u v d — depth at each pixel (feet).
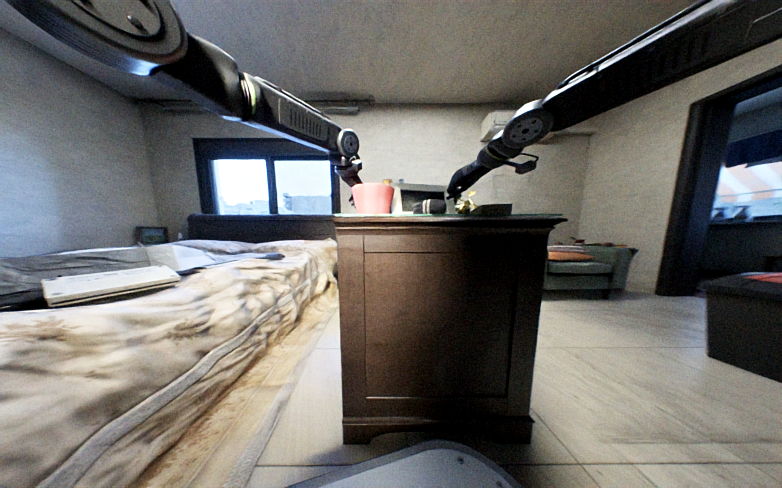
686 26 0.514
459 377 1.342
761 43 0.491
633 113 5.377
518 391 1.340
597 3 3.631
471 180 1.263
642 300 4.488
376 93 5.895
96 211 5.348
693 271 4.693
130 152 6.077
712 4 0.500
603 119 6.104
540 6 3.676
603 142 6.106
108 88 5.593
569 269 4.196
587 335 2.904
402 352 1.316
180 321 1.354
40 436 0.765
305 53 4.607
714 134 4.284
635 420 1.560
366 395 1.358
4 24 3.968
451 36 4.223
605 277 4.324
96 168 5.351
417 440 1.410
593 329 3.091
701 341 2.733
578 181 6.672
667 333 2.961
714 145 4.314
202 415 1.533
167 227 6.566
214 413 1.601
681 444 1.379
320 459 1.291
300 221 6.298
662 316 3.590
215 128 6.408
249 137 6.448
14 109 4.158
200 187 6.626
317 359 2.347
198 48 0.565
